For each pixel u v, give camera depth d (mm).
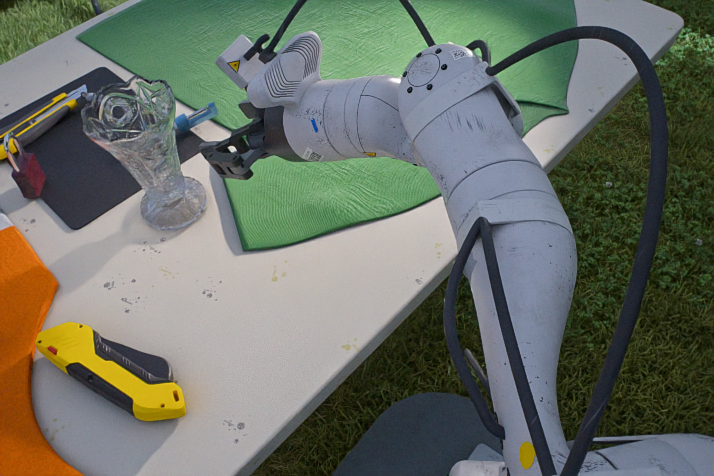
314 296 677
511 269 347
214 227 742
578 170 1780
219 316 663
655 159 232
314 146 560
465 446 1015
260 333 649
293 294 679
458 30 988
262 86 530
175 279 695
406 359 1414
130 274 701
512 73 914
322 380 614
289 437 1319
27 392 600
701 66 2149
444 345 1460
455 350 324
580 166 1803
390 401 1357
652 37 978
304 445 1280
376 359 1453
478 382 1384
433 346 1440
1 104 902
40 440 569
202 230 740
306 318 660
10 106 898
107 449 572
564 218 377
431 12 1023
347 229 736
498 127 408
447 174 416
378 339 658
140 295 682
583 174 1780
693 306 1482
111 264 710
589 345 1414
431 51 448
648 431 1311
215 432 582
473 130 411
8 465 555
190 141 836
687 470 262
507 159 395
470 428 1035
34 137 836
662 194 230
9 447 566
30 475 549
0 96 914
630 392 1367
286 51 551
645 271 231
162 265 708
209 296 680
